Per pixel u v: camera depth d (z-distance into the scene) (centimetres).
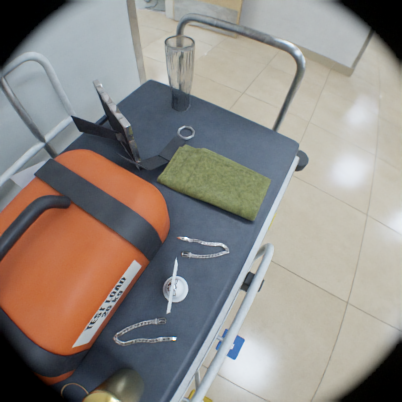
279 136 64.4
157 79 177.4
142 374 35.1
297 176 137.8
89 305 29.7
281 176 57.6
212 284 43.5
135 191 36.8
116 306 38.0
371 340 93.2
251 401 80.7
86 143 58.8
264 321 97.1
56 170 36.6
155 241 39.5
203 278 44.0
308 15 180.8
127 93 91.5
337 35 181.2
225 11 203.4
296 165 70.6
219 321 47.7
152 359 36.5
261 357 89.7
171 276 43.8
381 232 122.4
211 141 61.7
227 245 47.6
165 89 71.8
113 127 56.7
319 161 145.2
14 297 26.5
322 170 141.6
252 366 87.8
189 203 51.9
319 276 108.3
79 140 59.2
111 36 68.3
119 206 34.2
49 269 28.9
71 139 77.3
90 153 41.2
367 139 160.9
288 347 92.0
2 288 26.7
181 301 41.6
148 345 37.5
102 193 34.9
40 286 27.7
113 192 35.9
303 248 115.1
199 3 208.2
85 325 29.7
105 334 37.8
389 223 125.7
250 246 48.3
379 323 97.2
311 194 131.9
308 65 207.9
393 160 152.6
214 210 51.4
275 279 106.6
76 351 30.2
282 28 204.3
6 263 28.5
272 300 101.8
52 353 25.4
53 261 29.5
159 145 59.8
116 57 75.6
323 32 186.4
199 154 57.1
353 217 126.1
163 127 63.2
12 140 56.6
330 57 202.0
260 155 60.4
